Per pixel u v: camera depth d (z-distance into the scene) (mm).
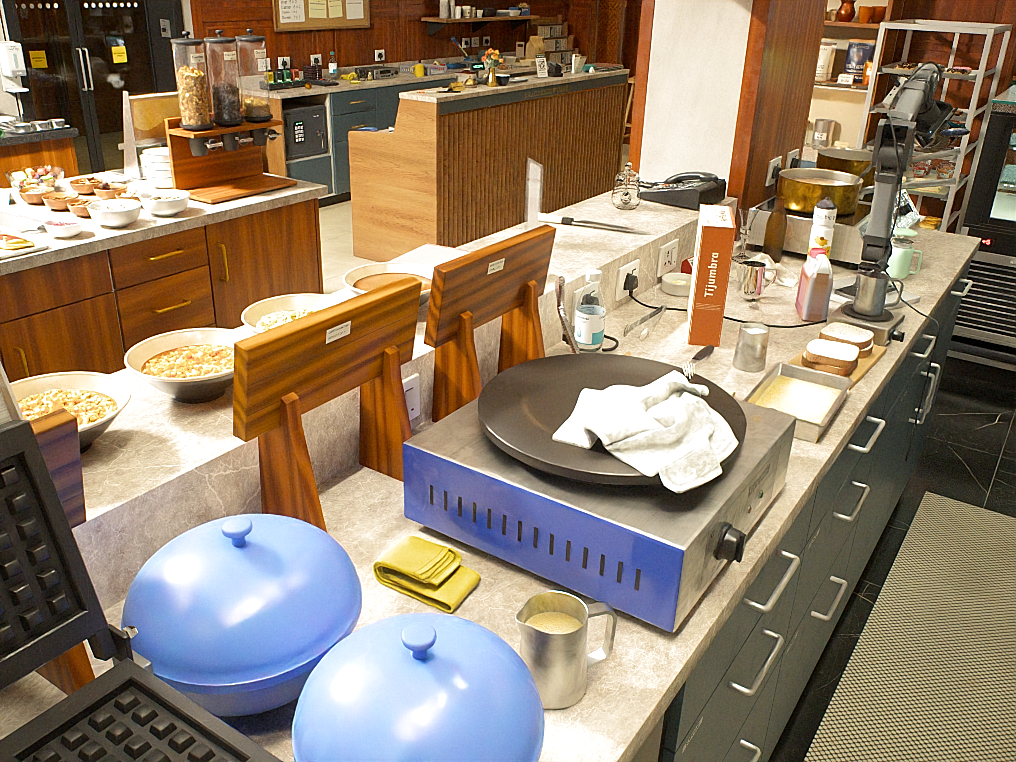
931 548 3039
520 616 1041
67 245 2876
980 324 4280
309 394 1303
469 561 1305
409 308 1431
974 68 4584
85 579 844
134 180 3736
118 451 1281
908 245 2565
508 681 860
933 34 4643
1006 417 3997
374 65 7573
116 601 1193
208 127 3381
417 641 835
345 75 7257
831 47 4740
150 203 3170
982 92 4608
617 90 6898
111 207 3107
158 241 3179
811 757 2205
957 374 4420
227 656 919
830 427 1735
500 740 813
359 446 1531
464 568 1258
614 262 2225
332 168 6913
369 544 1335
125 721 803
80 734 777
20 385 1313
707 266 2012
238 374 1183
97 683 828
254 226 3531
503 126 5739
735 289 2481
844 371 1918
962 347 4320
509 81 5830
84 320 3016
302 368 1264
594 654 1092
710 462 1184
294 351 1234
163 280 3239
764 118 2858
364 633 905
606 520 1150
